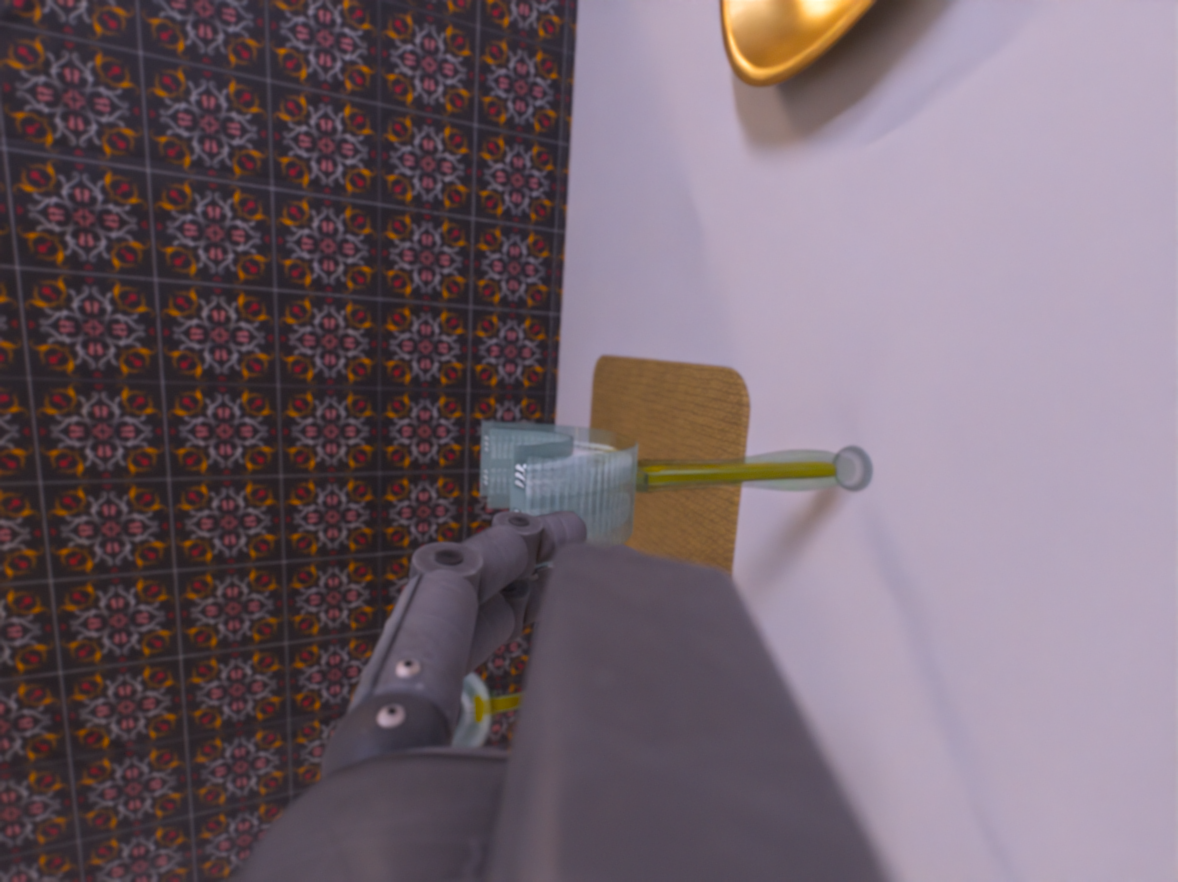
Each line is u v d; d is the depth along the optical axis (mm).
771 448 279
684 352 364
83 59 446
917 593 200
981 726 178
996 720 174
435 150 556
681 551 359
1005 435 171
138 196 474
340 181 529
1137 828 141
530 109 584
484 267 595
